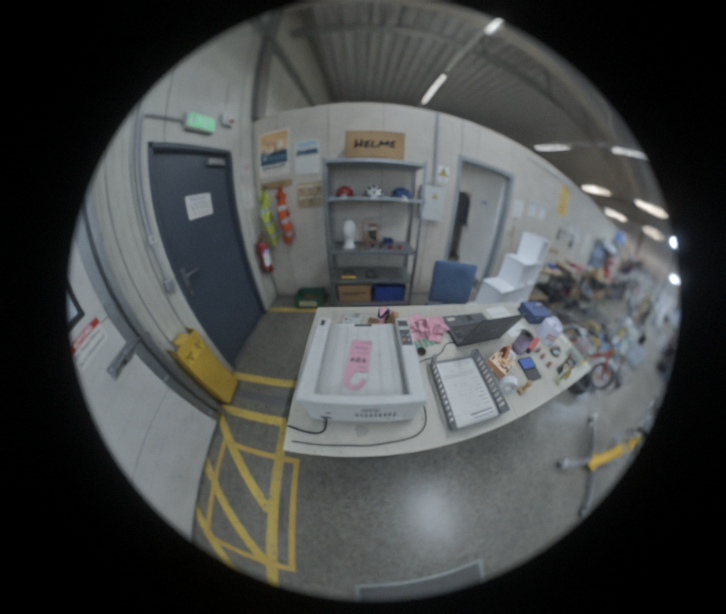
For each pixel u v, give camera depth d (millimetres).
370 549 276
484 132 1261
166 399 441
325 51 1274
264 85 768
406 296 2336
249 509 357
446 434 440
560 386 483
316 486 636
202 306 1018
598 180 2805
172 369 544
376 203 1850
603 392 710
